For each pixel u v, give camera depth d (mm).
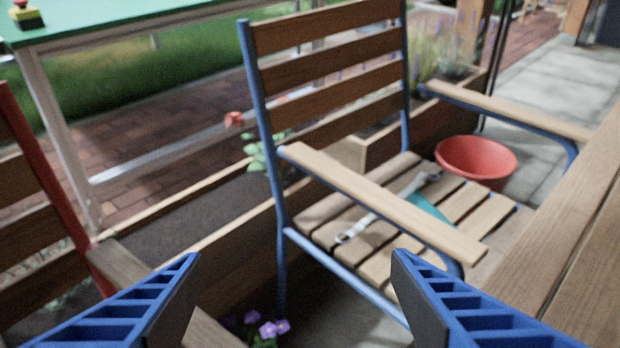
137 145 2105
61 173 1902
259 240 1065
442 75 1796
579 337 356
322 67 888
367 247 870
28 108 2255
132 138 2164
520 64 3039
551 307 382
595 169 570
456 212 961
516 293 396
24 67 1149
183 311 115
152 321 93
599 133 654
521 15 3889
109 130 2241
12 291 561
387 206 636
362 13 924
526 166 1921
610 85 2713
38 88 1197
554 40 3527
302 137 904
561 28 3694
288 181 1159
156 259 917
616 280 407
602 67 2991
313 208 977
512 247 447
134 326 90
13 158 532
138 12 1334
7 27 1214
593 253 438
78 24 1224
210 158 1998
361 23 931
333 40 3534
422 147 1607
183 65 2952
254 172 1197
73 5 1439
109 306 99
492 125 2254
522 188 1781
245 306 1138
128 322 91
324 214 959
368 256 861
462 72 1835
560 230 469
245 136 1069
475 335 85
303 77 860
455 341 87
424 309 105
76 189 1409
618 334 357
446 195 1021
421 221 607
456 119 1759
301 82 860
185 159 1992
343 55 920
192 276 126
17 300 568
